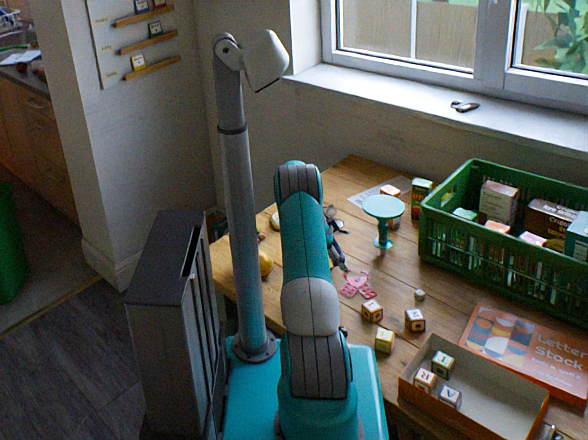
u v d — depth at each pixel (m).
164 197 2.561
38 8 2.206
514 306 1.228
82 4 2.081
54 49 2.215
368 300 1.301
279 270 1.437
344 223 1.583
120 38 2.206
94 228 2.529
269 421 0.958
